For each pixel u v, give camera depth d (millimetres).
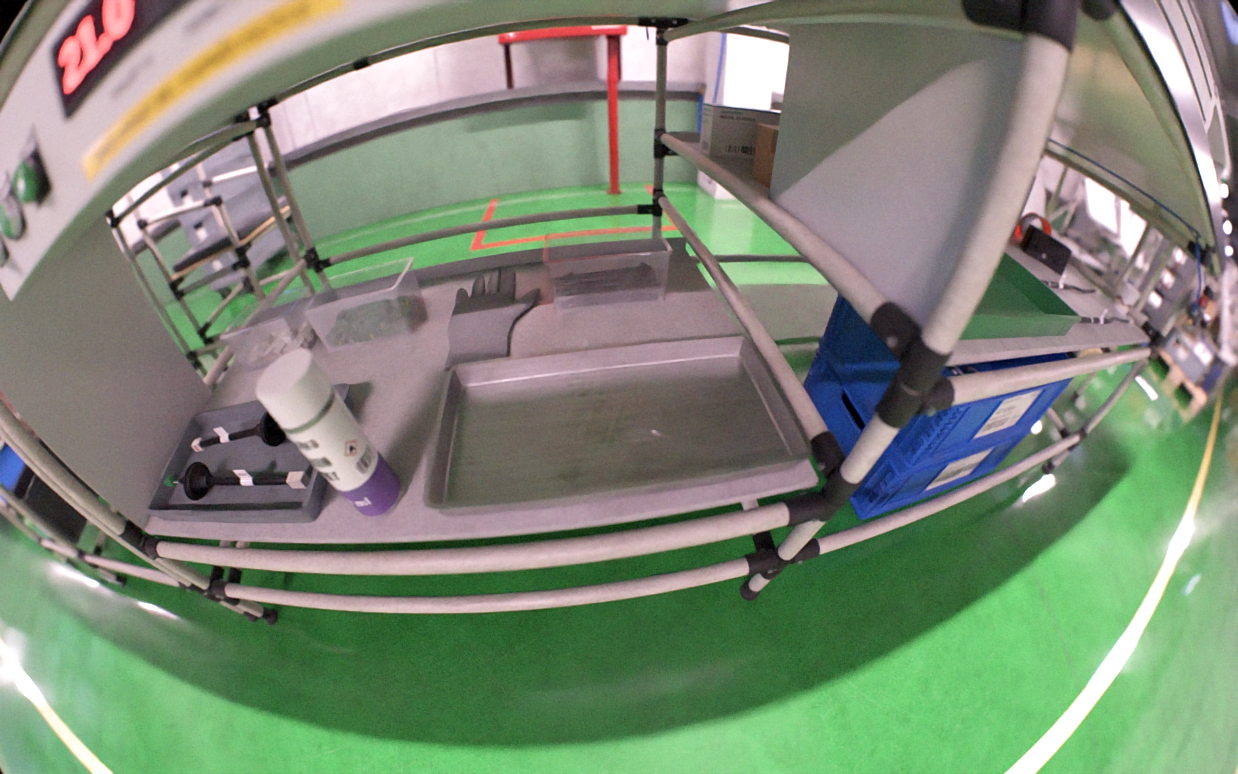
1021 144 116
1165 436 846
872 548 739
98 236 197
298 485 380
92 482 209
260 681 475
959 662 525
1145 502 643
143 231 604
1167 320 340
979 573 653
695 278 711
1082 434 663
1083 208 2547
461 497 396
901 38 179
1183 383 1216
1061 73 72
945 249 225
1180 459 721
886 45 197
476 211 2172
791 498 417
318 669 533
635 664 610
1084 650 426
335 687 516
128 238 1437
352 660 563
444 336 598
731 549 763
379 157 1942
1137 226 2156
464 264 736
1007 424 626
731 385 511
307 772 373
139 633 415
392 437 455
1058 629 494
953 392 280
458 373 496
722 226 1909
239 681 457
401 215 2290
